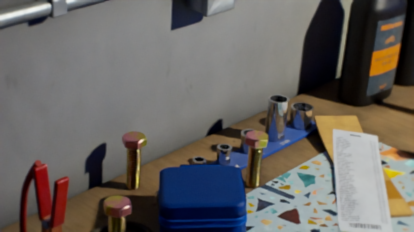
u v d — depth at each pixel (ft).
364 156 3.979
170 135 3.942
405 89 4.765
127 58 3.549
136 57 3.587
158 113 3.822
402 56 4.723
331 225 3.470
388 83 4.573
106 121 3.588
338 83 4.782
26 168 3.342
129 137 3.536
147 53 3.629
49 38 3.197
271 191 3.678
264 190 3.682
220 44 3.982
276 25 4.265
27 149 3.311
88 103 3.471
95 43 3.382
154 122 3.824
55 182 2.321
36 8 3.021
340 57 4.842
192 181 3.370
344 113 4.440
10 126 3.206
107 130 3.612
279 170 3.866
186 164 3.502
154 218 3.455
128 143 3.516
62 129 3.413
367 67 4.414
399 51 4.725
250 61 4.207
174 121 3.928
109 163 3.695
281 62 4.415
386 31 4.370
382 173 3.848
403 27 4.663
